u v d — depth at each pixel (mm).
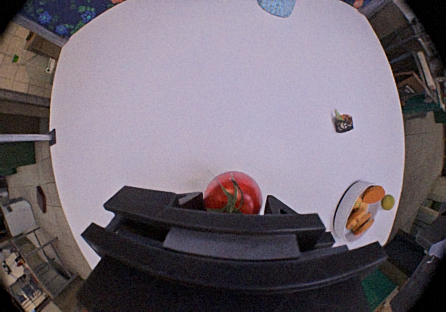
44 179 1182
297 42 248
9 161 593
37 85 531
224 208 89
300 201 293
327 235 50
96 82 277
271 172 288
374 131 261
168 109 281
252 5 237
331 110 265
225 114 279
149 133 288
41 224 1343
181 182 297
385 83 232
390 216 289
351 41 226
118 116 286
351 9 190
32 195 1270
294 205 294
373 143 266
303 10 227
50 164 1141
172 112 282
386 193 280
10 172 1040
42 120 1078
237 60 264
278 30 246
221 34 256
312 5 218
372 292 596
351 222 241
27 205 1224
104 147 296
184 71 270
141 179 300
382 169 272
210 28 254
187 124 283
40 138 238
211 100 276
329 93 261
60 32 190
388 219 291
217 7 243
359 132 266
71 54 264
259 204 93
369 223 216
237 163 288
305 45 247
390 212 287
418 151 874
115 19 248
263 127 279
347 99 258
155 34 259
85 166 305
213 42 260
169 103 280
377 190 214
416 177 933
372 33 198
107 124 289
